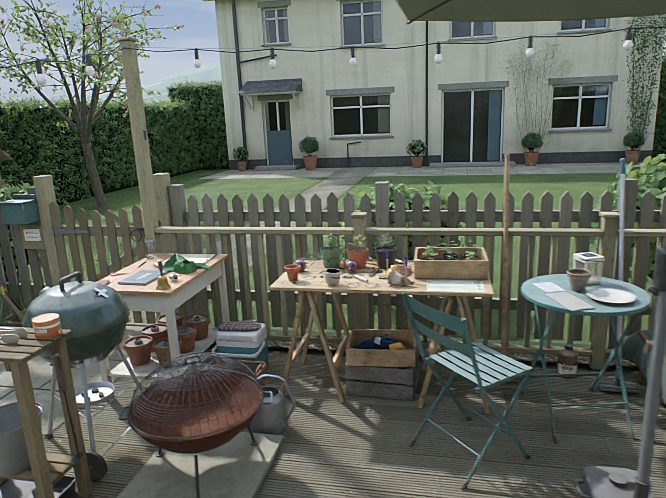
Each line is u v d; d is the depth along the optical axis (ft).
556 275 9.857
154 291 9.798
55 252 14.261
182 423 8.499
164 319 12.163
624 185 10.138
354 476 8.198
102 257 13.995
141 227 13.527
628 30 9.392
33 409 6.913
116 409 10.380
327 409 10.070
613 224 10.325
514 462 8.363
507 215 10.675
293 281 9.851
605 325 10.845
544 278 9.716
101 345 8.398
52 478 7.318
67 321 8.043
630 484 6.632
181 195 13.301
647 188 12.738
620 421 9.312
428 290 9.220
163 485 8.001
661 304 5.785
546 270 11.873
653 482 7.801
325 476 8.226
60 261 14.301
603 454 8.463
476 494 7.709
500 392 10.411
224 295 12.261
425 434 9.177
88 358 8.373
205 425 8.480
